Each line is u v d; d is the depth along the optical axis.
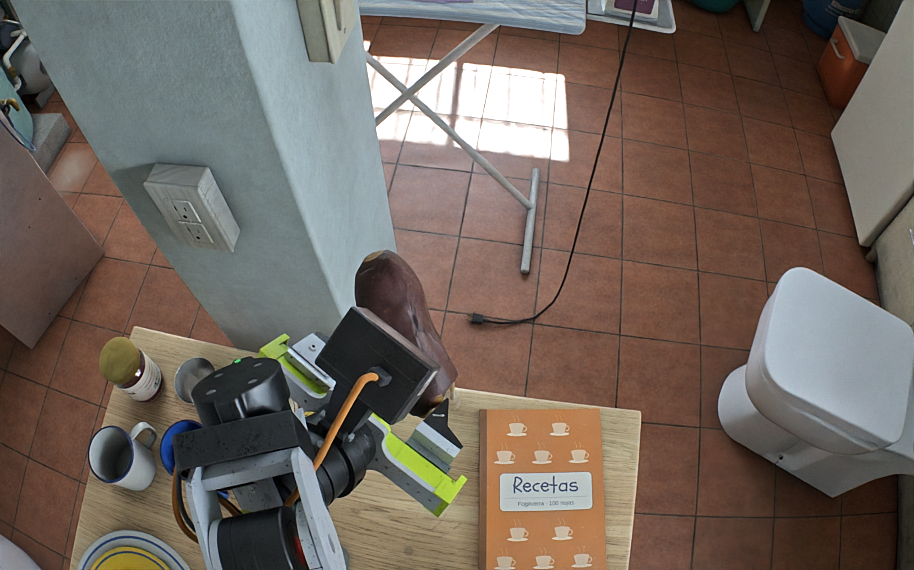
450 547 0.710
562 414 0.790
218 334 1.648
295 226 0.615
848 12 2.249
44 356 1.585
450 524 0.725
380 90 2.132
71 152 2.023
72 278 1.677
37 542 1.281
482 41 2.279
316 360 0.376
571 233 1.830
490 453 0.764
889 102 1.576
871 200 1.709
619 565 0.695
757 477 1.450
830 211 1.903
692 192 1.920
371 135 0.808
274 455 0.321
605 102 2.117
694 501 1.426
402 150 1.986
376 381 0.351
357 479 0.396
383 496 0.741
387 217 0.992
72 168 1.979
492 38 2.289
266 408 0.328
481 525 0.716
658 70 2.224
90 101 0.467
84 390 1.539
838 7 2.250
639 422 0.794
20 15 0.365
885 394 1.091
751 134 2.071
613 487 0.748
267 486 0.333
